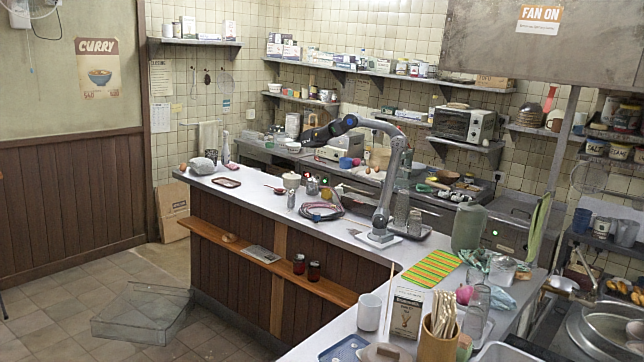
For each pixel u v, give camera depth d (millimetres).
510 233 2955
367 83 4018
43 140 3092
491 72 1527
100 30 3220
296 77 4515
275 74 4656
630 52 1292
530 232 1823
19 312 2935
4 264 3119
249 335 2858
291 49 4232
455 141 3303
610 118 2371
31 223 3183
